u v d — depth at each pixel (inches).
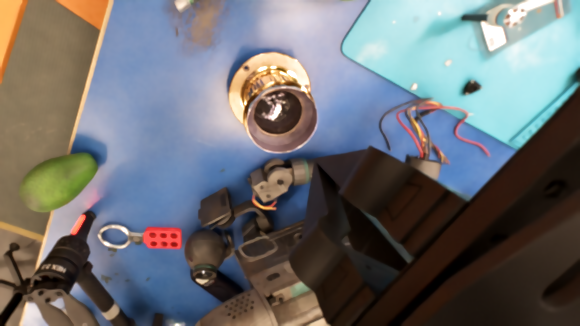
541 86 13.53
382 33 12.66
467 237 2.60
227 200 15.89
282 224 18.05
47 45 42.49
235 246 19.05
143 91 14.35
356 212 5.31
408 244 3.07
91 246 19.46
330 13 12.47
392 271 3.94
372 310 3.14
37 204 14.08
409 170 3.38
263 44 13.15
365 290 3.30
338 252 3.80
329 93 14.11
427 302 2.17
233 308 10.73
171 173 16.54
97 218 18.29
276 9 12.46
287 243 13.43
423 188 3.15
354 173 3.81
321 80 13.82
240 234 18.54
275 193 15.21
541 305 2.04
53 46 42.52
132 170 16.53
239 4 12.42
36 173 14.07
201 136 15.40
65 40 42.07
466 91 13.55
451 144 15.17
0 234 60.80
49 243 19.46
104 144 15.81
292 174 14.88
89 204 17.79
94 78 14.12
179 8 12.08
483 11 12.17
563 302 2.06
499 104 13.98
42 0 39.73
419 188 3.20
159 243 18.69
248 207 16.11
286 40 13.04
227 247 18.88
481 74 13.35
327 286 3.82
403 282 2.96
